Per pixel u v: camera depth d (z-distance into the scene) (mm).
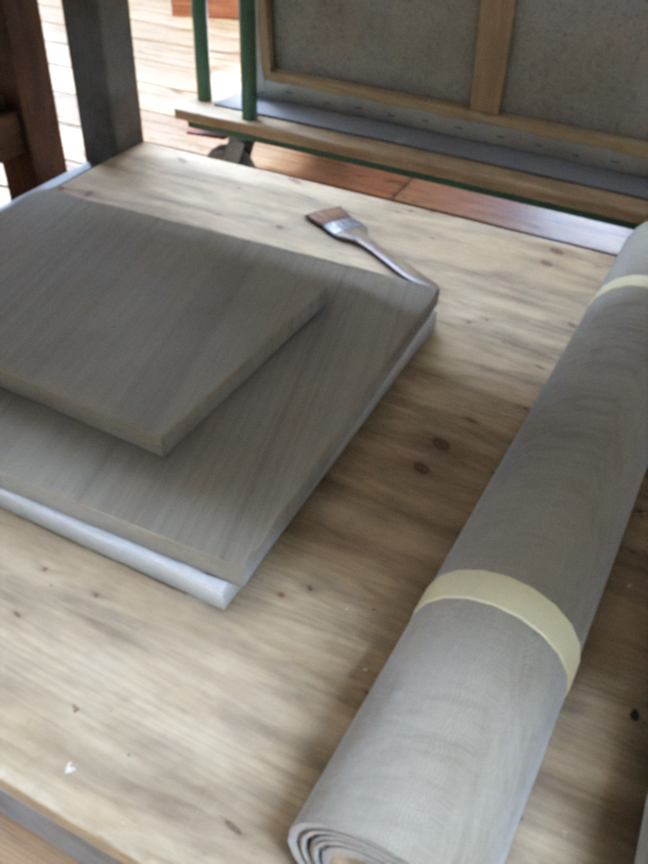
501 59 1086
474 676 406
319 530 604
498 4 1039
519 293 880
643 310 683
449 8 1089
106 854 442
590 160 1121
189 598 552
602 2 996
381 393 719
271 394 658
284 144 1234
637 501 639
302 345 713
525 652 424
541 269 923
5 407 634
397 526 610
